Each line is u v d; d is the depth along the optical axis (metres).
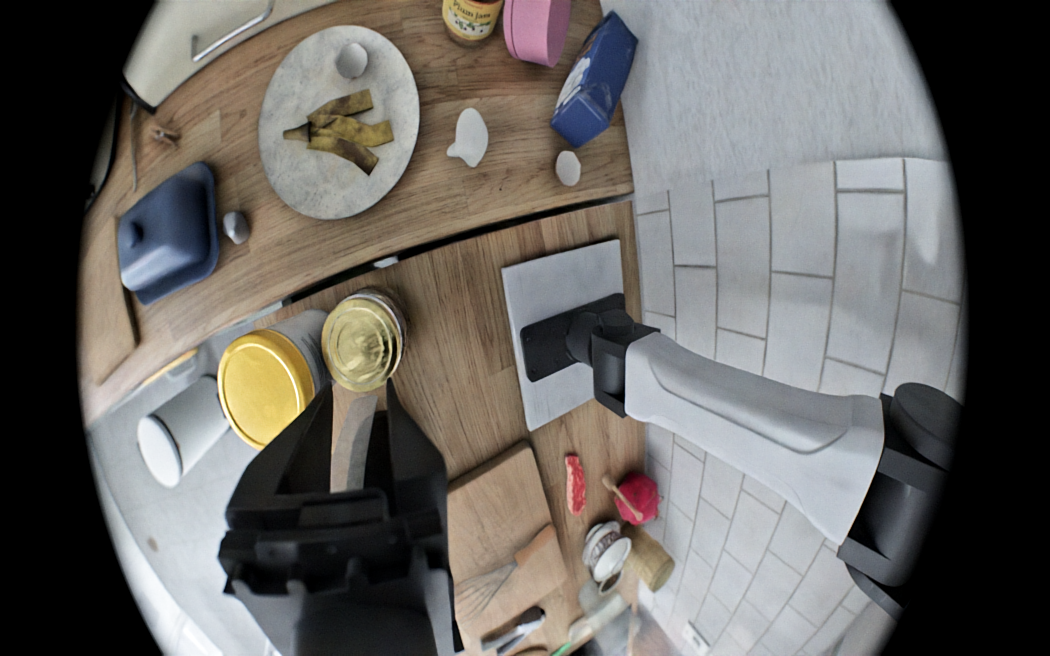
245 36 0.143
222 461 0.796
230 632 0.763
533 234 0.343
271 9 0.130
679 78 0.264
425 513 0.078
